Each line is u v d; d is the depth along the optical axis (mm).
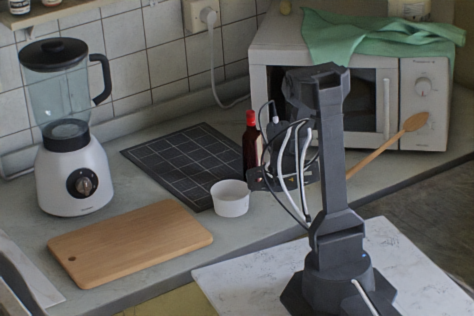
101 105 2726
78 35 2618
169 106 2819
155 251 2287
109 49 2679
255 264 2216
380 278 2132
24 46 2363
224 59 2880
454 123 2723
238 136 2735
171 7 2731
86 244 2326
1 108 2579
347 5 2742
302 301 2084
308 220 2014
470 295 2138
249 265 2214
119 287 2208
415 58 2475
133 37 2703
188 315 2347
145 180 2574
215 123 2803
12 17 2452
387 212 2391
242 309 2089
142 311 2273
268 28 2645
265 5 2886
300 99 1918
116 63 2705
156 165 2627
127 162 2654
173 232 2346
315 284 2033
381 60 2494
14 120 2610
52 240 2348
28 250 2346
